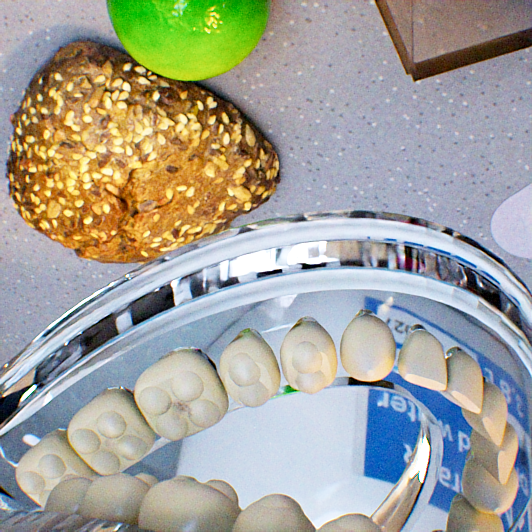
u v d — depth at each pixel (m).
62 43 0.359
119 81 0.344
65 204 0.368
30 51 0.364
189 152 0.355
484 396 0.115
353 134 0.377
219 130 0.357
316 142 0.382
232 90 0.368
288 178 0.398
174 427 0.113
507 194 0.391
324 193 0.402
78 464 0.118
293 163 0.392
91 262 0.450
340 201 0.404
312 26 0.342
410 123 0.370
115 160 0.351
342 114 0.370
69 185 0.358
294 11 0.339
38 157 0.360
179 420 0.114
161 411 0.113
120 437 0.116
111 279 0.458
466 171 0.384
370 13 0.336
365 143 0.380
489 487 0.118
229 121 0.360
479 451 0.118
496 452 0.114
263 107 0.372
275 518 0.072
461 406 0.113
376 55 0.349
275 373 0.112
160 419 0.114
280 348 0.113
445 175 0.387
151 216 0.368
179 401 0.113
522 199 0.391
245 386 0.111
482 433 0.114
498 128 0.366
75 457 0.119
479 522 0.121
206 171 0.361
